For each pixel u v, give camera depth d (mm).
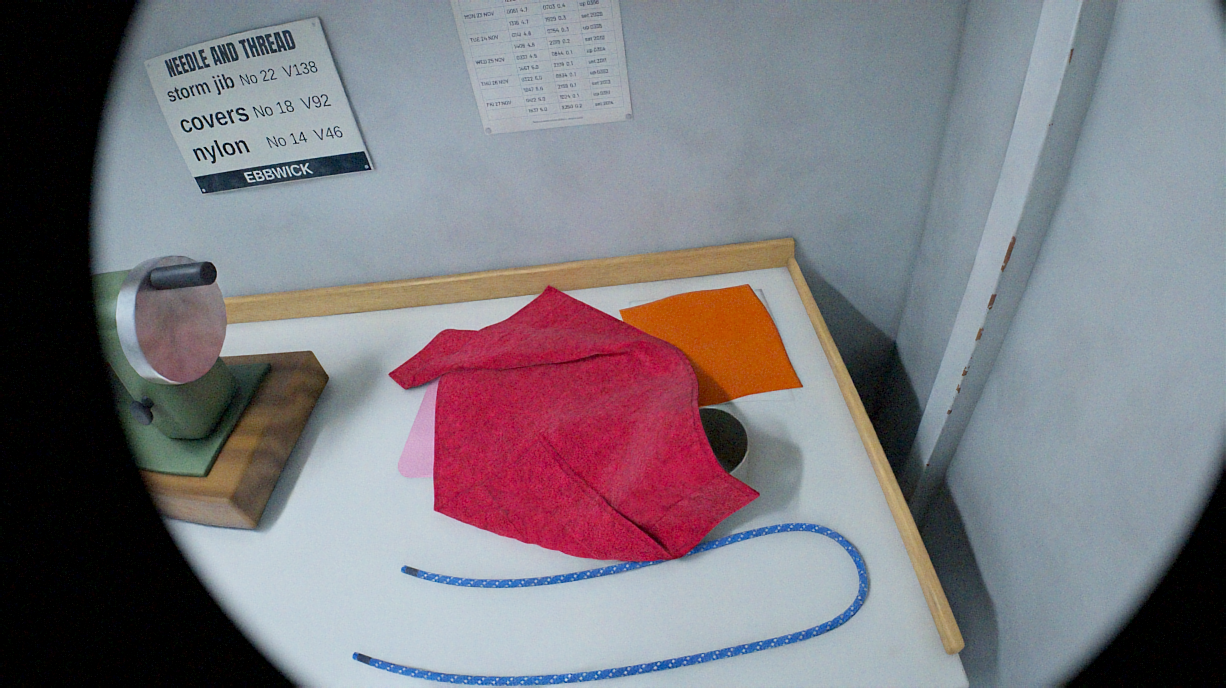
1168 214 297
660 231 833
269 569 482
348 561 497
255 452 538
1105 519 330
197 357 498
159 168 680
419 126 699
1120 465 324
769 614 447
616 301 830
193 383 519
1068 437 399
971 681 497
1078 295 403
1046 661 359
